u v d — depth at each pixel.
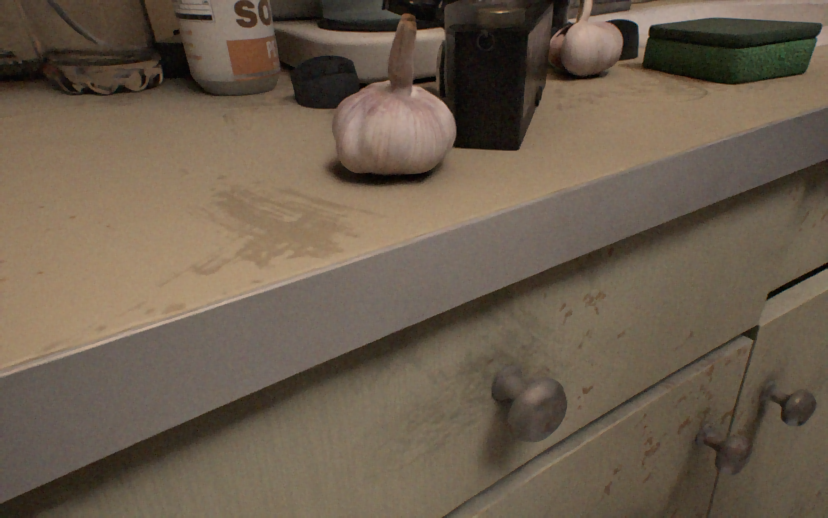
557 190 0.231
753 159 0.307
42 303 0.163
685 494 0.500
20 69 0.482
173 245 0.194
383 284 0.193
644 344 0.359
